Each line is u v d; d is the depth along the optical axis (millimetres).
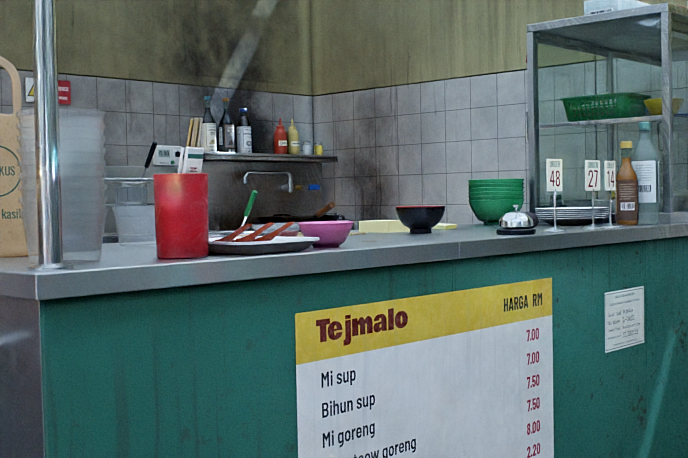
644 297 2484
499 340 1996
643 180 2575
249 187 4718
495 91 4374
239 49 4799
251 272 1472
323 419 1615
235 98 4783
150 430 1359
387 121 4828
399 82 4765
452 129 4550
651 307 2514
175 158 4343
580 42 3117
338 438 1642
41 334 1243
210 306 1437
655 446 2540
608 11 2846
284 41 5033
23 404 1284
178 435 1395
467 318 1913
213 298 1441
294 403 1566
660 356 2556
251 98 4860
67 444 1262
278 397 1540
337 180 5084
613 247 2358
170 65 4491
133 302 1337
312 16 5168
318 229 1674
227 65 4751
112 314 1312
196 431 1419
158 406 1369
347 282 1656
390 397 1742
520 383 2056
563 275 2184
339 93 5051
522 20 4260
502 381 2006
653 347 2525
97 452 1296
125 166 4181
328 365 1623
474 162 4469
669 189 2644
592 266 2282
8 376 1310
